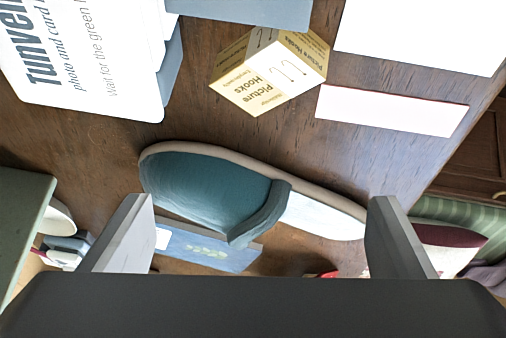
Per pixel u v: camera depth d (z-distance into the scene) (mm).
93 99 304
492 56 299
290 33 295
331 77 348
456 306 87
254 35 312
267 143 441
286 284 94
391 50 312
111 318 87
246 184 449
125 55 261
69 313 88
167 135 461
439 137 386
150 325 85
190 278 96
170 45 306
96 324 85
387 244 130
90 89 295
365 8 286
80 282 95
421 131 381
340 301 89
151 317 87
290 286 93
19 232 555
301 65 298
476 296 89
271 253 696
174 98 406
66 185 616
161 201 472
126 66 269
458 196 1133
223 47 341
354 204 502
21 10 244
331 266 699
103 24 242
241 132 433
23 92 312
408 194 475
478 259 1324
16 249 545
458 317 85
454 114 356
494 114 1258
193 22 325
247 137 438
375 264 143
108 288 94
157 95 296
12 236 553
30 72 291
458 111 352
